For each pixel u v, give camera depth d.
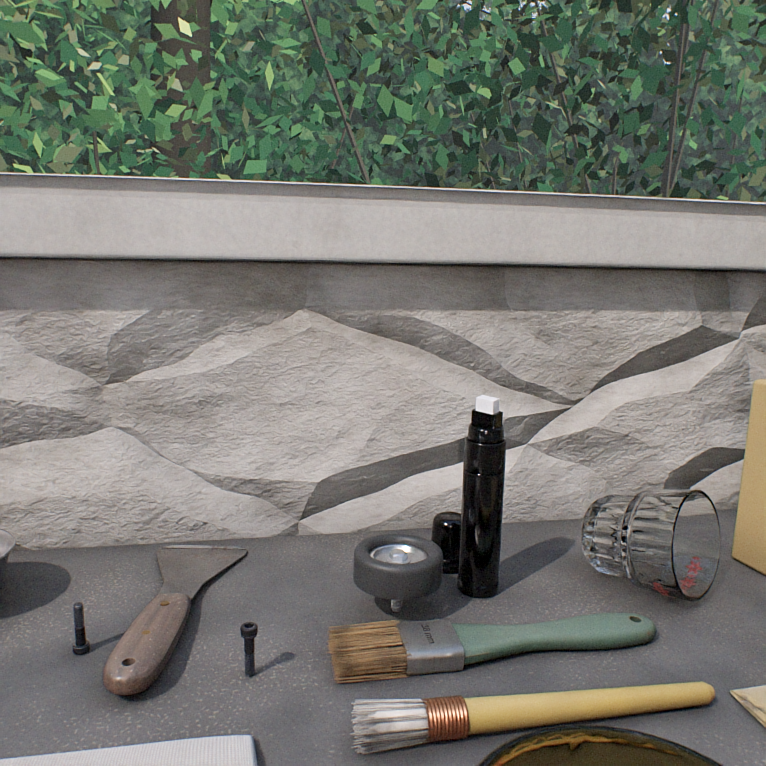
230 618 0.475
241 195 0.543
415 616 0.484
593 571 0.557
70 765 0.330
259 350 0.586
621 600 0.512
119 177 0.519
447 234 0.578
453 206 0.575
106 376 0.566
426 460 0.634
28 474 0.568
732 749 0.359
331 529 0.627
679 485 0.692
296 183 0.545
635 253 0.615
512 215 0.584
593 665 0.431
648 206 0.613
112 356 0.564
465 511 0.504
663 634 0.467
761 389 0.547
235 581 0.527
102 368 0.564
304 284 0.583
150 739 0.358
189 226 0.537
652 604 0.507
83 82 2.368
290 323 0.587
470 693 0.402
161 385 0.576
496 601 0.507
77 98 3.000
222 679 0.409
